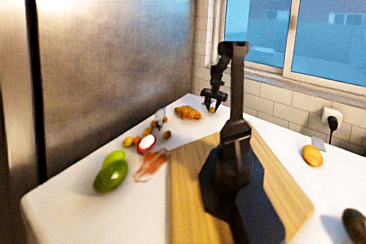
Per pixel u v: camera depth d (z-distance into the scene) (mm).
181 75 916
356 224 303
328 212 363
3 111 349
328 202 384
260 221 290
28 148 391
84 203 340
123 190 371
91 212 326
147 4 652
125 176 380
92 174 401
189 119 652
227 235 299
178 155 462
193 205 342
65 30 428
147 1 651
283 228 283
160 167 435
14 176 375
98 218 318
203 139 532
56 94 426
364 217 311
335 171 471
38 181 415
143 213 332
